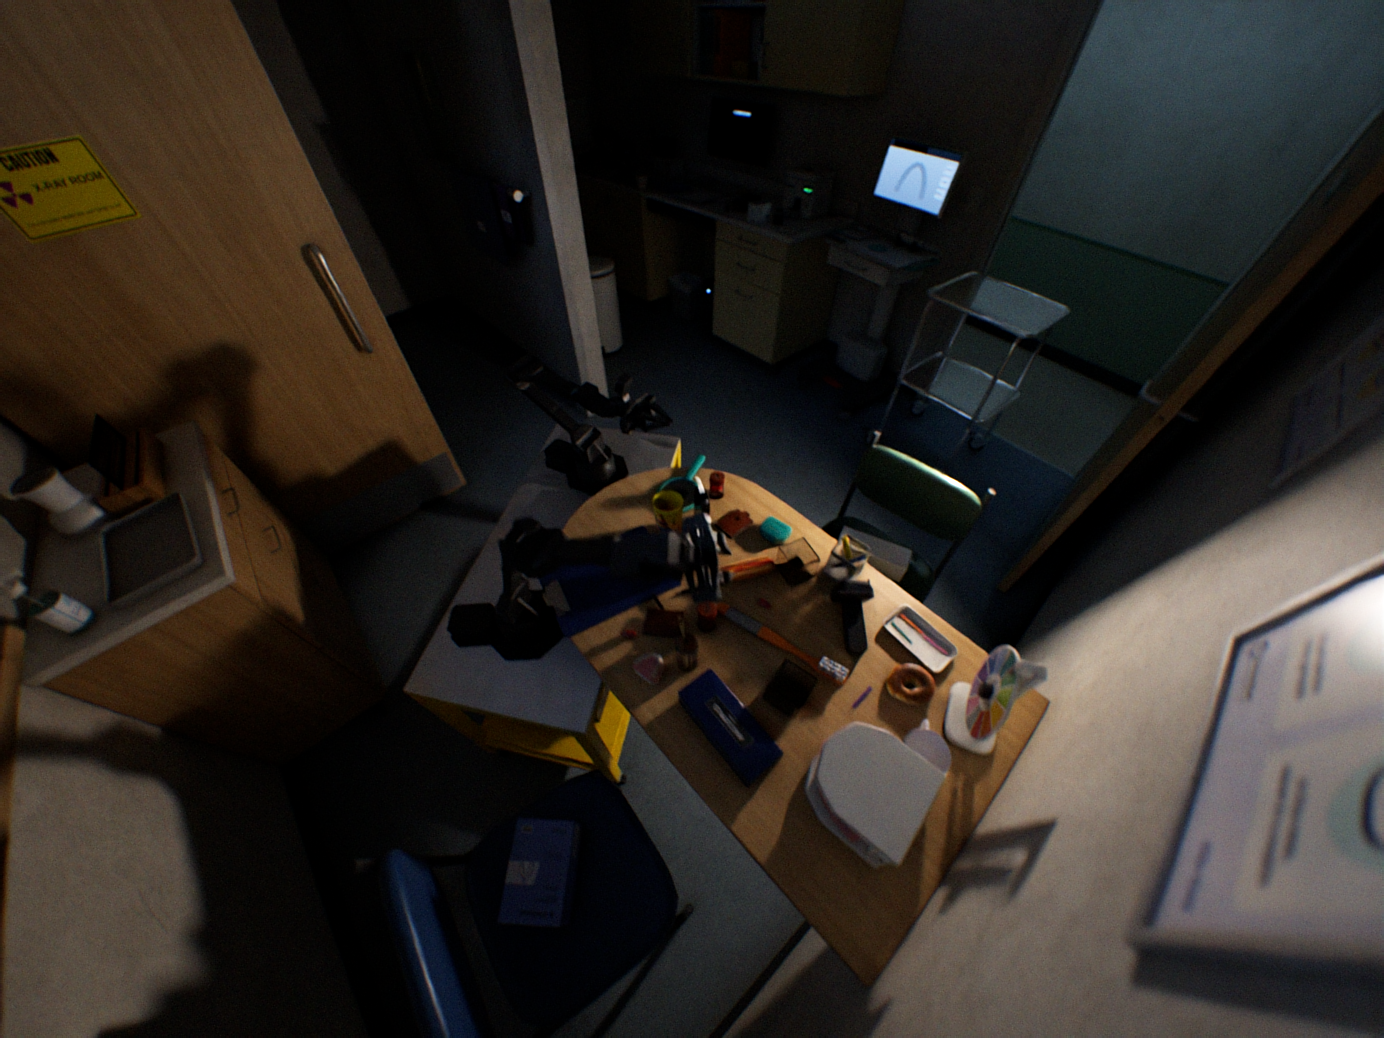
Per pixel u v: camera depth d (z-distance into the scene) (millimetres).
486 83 1820
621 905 956
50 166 976
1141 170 2467
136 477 1125
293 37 2332
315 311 1543
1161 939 328
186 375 1394
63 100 934
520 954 896
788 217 2628
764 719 965
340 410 1797
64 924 659
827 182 2504
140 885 809
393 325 3631
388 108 2713
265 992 899
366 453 1975
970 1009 470
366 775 1548
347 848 1405
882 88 2131
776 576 1192
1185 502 1121
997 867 657
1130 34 2202
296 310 1503
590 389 1295
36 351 1131
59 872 698
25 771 743
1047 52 1665
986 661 928
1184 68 2132
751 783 854
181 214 1180
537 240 2228
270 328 1481
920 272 2290
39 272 1058
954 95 1966
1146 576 1007
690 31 2384
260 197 1272
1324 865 273
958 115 1998
